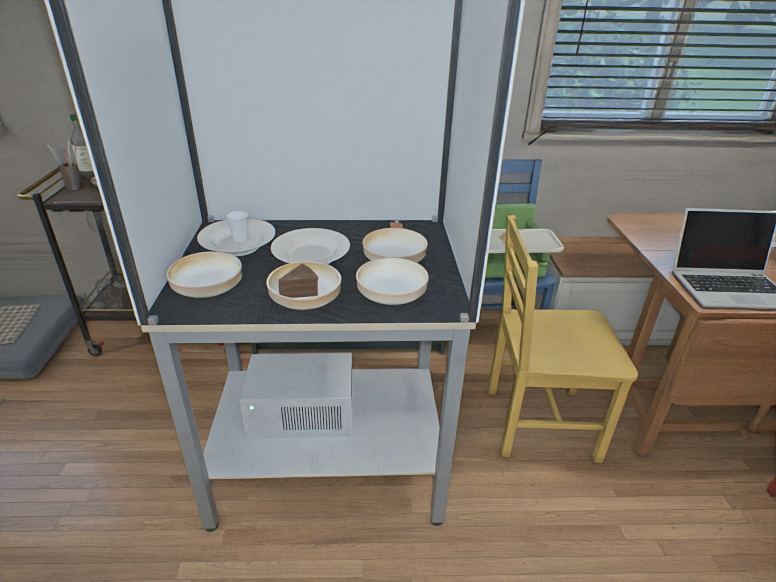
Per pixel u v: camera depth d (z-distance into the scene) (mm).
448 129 1686
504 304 2113
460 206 1538
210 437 1840
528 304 1685
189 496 1901
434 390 2398
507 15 976
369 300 1418
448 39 1557
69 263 2769
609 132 2487
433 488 1760
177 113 1577
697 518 1864
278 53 1559
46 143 2428
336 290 1371
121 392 2348
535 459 2074
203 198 1772
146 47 1349
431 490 1942
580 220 2709
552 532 1807
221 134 1679
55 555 1704
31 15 2147
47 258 2750
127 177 1234
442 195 1807
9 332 2511
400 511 1865
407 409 1974
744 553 1756
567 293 2476
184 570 1670
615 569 1700
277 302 1349
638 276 2428
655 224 2208
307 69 1586
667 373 1894
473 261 1367
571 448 2125
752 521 1858
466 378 2472
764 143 2514
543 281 2362
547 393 2122
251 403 1751
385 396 2031
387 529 1805
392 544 1759
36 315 2651
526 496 1928
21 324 2565
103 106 1119
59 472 1978
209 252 1518
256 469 1728
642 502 1916
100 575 1652
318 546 1748
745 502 1924
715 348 1694
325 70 1589
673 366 1857
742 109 2441
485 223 1195
